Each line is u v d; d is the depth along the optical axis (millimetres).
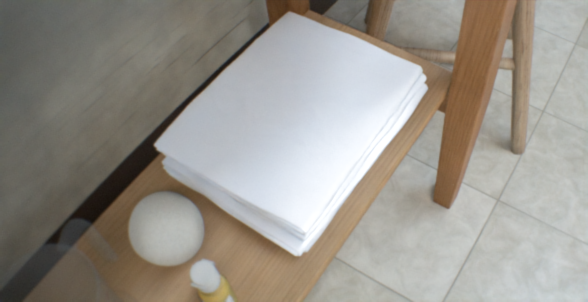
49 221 671
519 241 825
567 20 1174
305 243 492
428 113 628
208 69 877
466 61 594
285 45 621
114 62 676
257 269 497
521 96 841
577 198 879
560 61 1087
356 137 540
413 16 1155
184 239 456
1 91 527
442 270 791
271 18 737
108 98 693
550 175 907
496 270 793
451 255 807
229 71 592
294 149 528
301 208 486
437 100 641
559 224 846
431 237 826
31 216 636
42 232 665
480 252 812
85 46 618
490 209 861
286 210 484
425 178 895
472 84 615
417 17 1154
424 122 620
